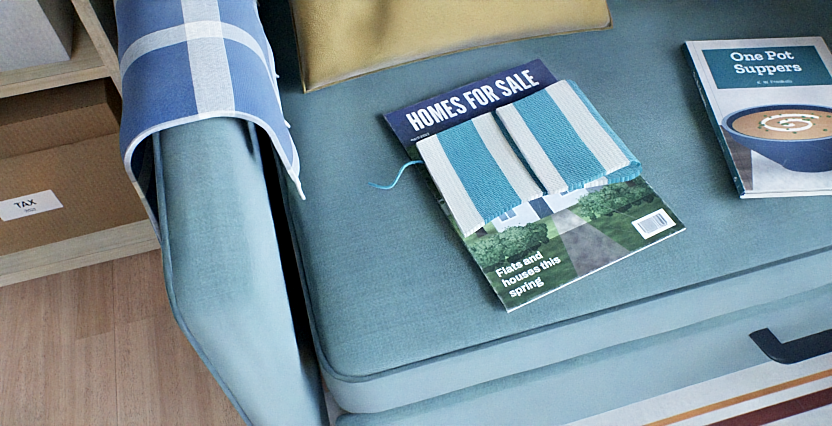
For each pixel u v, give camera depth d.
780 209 0.705
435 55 0.826
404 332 0.632
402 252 0.679
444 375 0.661
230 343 0.517
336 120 0.783
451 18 0.783
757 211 0.708
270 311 0.520
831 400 1.022
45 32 0.832
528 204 0.702
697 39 0.850
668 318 0.708
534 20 0.810
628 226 0.685
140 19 0.611
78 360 1.081
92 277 1.169
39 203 1.050
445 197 0.699
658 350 0.791
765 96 0.774
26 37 0.831
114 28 0.858
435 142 0.739
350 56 0.785
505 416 0.825
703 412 1.014
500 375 0.706
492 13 0.791
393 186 0.726
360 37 0.782
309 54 0.782
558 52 0.852
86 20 0.784
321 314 0.650
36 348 1.094
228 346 0.520
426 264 0.670
